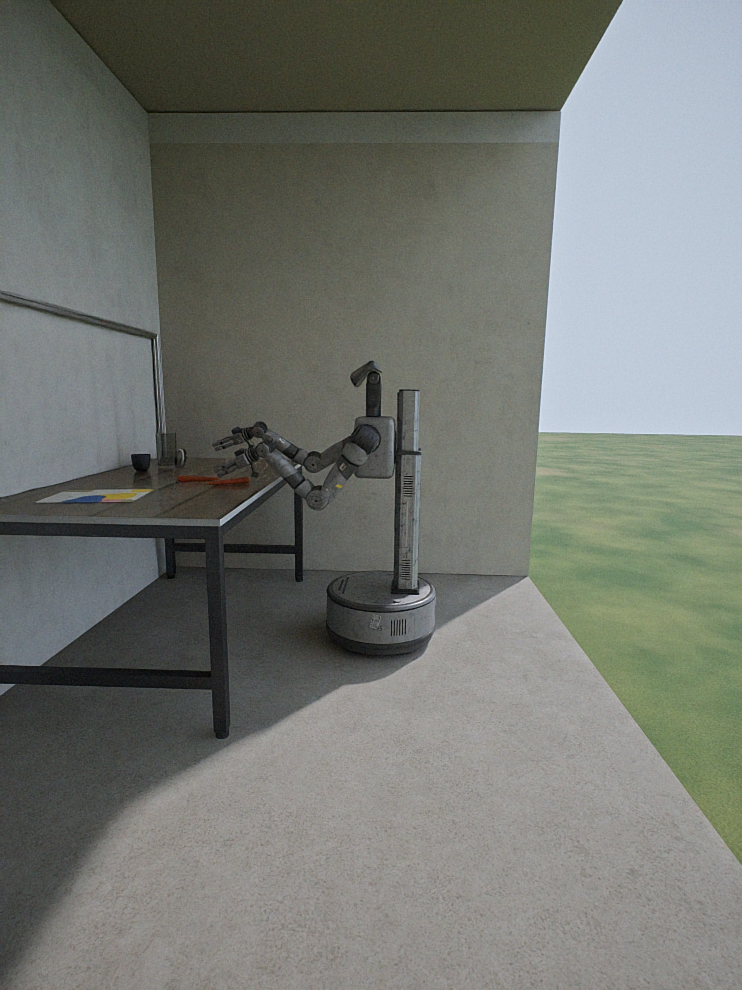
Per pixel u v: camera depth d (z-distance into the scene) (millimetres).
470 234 3150
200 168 3143
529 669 2301
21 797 1528
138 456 2631
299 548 3308
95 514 1692
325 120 3069
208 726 1870
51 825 1431
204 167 3142
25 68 2093
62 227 2344
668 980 1070
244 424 3411
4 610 2046
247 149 3114
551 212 3110
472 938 1148
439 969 1084
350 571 3565
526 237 3140
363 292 3234
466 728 1881
